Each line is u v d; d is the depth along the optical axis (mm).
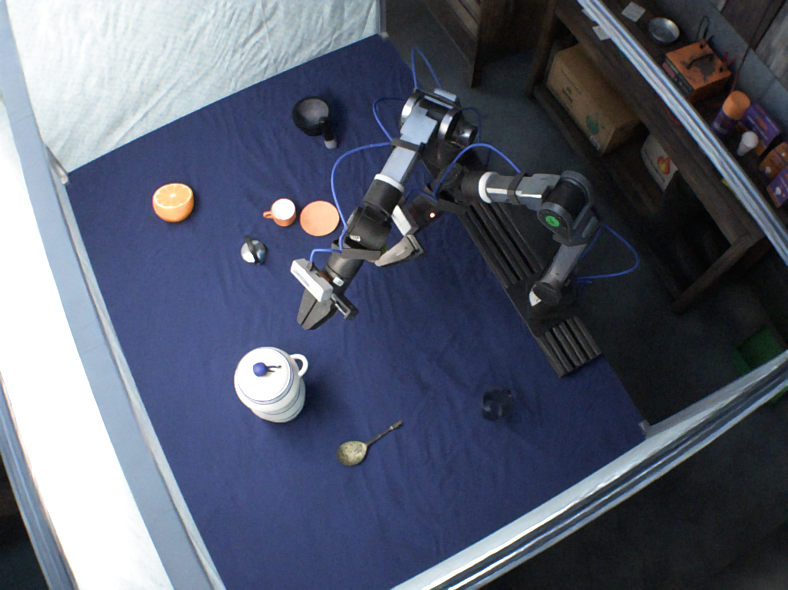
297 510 1397
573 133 2494
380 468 1430
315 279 1191
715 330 2317
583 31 2098
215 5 1480
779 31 1708
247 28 1597
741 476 2126
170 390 1489
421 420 1467
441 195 1333
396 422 1458
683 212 2039
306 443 1448
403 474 1425
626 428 1457
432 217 1340
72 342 1163
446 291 1574
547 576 2025
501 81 2701
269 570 1350
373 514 1394
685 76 1909
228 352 1521
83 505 849
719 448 2164
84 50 1388
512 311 1556
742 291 2371
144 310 1557
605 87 2338
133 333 1537
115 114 1614
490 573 656
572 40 2696
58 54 1356
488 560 661
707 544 2047
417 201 1339
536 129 2616
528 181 1192
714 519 2077
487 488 1413
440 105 1254
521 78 2708
